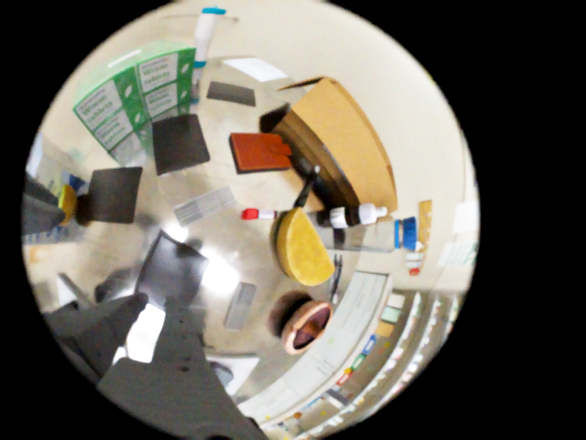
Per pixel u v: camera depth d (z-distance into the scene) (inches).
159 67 2.16
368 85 5.54
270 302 6.85
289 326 6.14
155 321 4.35
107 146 3.56
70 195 2.08
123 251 4.27
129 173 4.51
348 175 7.50
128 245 4.42
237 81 7.51
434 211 6.64
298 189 8.26
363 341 17.94
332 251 9.23
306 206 8.40
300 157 8.72
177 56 2.13
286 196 7.82
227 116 6.85
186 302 5.17
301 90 11.15
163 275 4.88
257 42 7.14
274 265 7.12
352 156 6.48
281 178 7.82
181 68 3.05
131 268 4.35
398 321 17.20
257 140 7.06
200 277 5.60
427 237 9.42
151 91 3.22
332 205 9.64
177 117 5.54
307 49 5.80
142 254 4.69
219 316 5.70
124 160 4.44
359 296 32.52
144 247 4.77
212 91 6.46
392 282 27.29
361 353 19.39
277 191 7.61
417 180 8.25
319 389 12.51
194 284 5.45
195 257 5.55
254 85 8.14
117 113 2.64
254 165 6.81
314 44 4.52
